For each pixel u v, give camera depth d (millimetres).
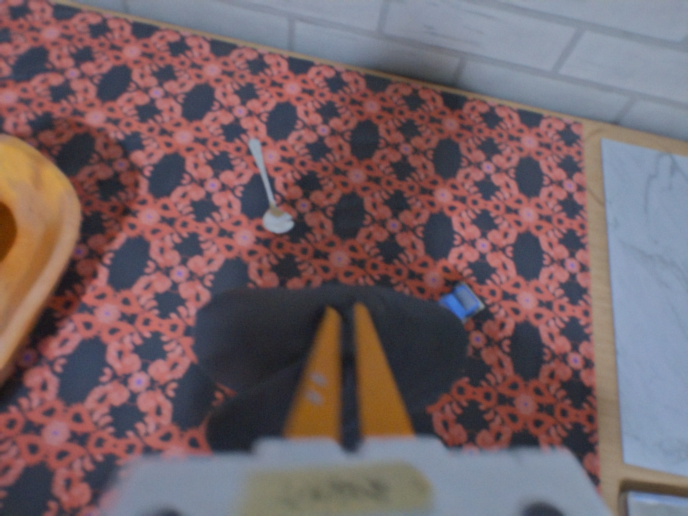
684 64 591
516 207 588
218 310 239
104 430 431
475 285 535
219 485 73
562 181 613
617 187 618
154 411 443
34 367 448
